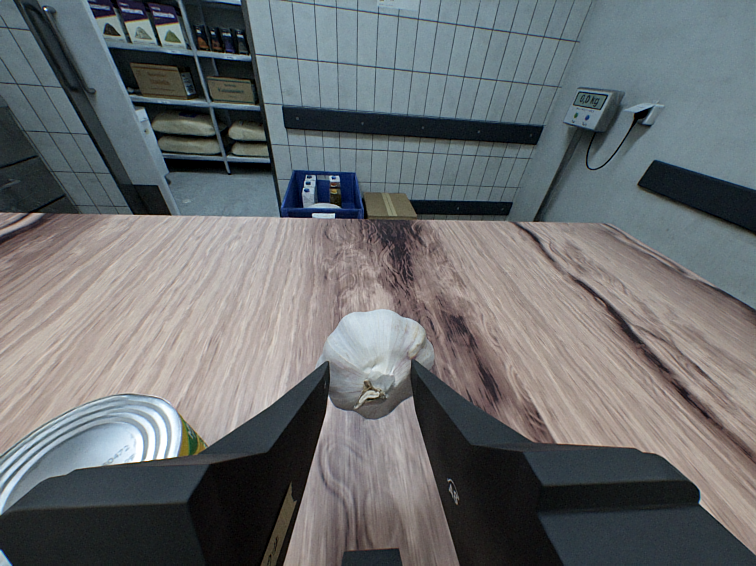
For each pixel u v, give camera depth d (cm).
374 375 10.3
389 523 18.9
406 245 49.0
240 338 30.0
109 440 12.6
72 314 30.6
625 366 31.5
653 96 118.2
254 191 288.6
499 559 5.6
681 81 108.5
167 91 265.7
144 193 179.4
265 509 6.4
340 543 17.9
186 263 39.6
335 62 142.3
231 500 5.1
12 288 32.9
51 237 41.8
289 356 28.7
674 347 34.6
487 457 5.9
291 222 52.1
